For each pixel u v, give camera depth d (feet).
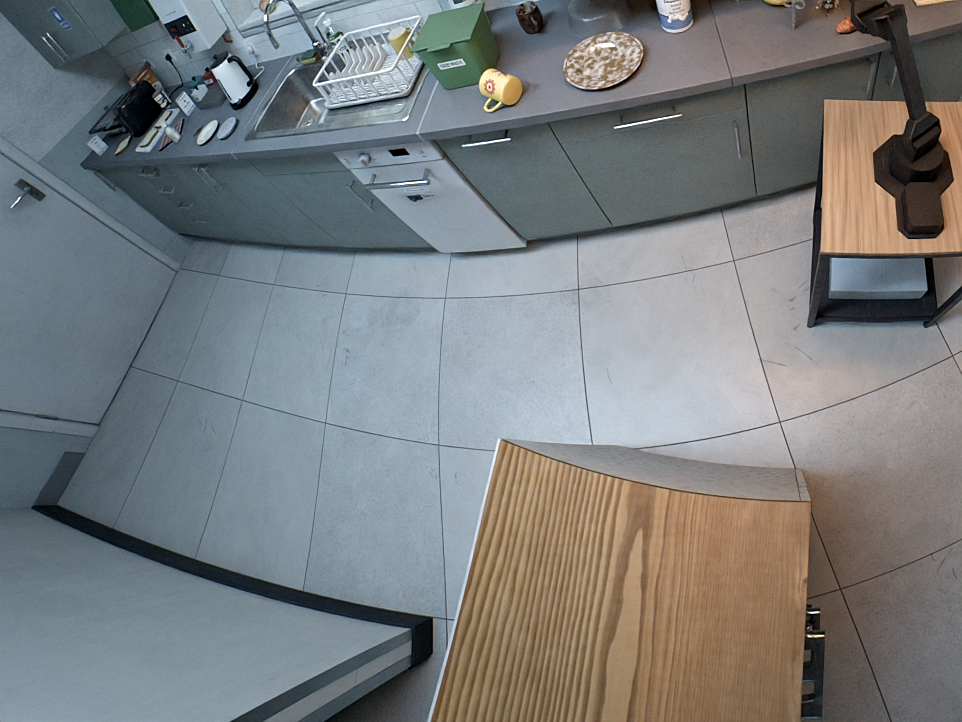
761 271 4.921
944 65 4.875
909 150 2.998
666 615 0.739
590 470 1.505
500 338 3.882
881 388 3.580
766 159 4.909
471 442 2.633
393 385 2.897
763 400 3.556
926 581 1.556
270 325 2.725
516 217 4.392
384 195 3.578
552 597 0.713
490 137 3.591
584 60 3.992
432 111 3.396
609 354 3.937
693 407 3.474
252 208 3.087
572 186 4.296
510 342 3.865
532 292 4.494
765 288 4.725
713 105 4.129
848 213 3.006
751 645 0.611
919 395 3.443
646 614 0.730
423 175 3.453
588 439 3.017
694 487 1.608
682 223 5.513
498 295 4.377
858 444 3.054
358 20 4.232
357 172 3.289
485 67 3.679
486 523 1.006
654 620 0.704
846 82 4.497
